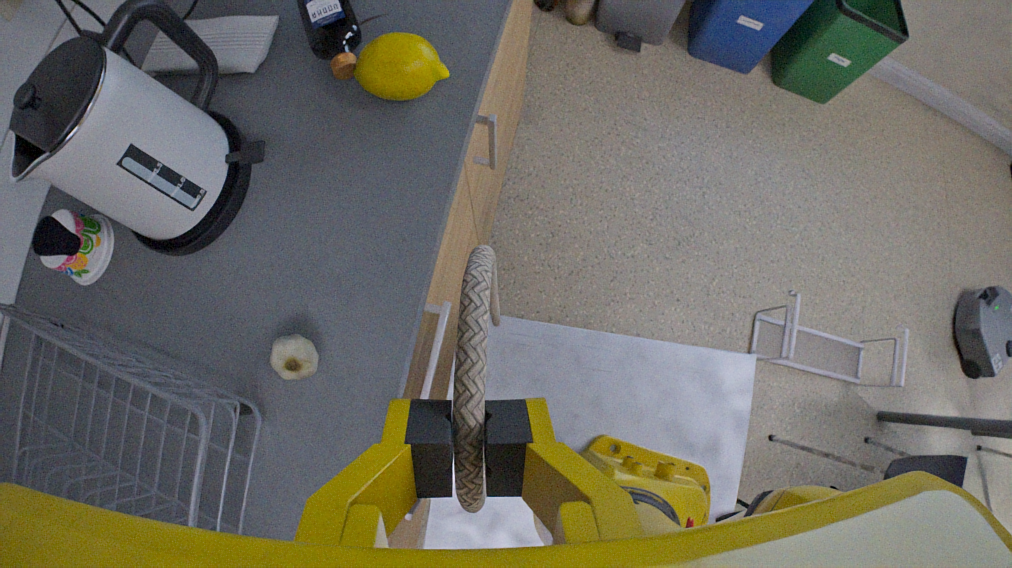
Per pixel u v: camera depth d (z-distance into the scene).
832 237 1.410
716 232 1.404
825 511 0.059
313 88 0.480
